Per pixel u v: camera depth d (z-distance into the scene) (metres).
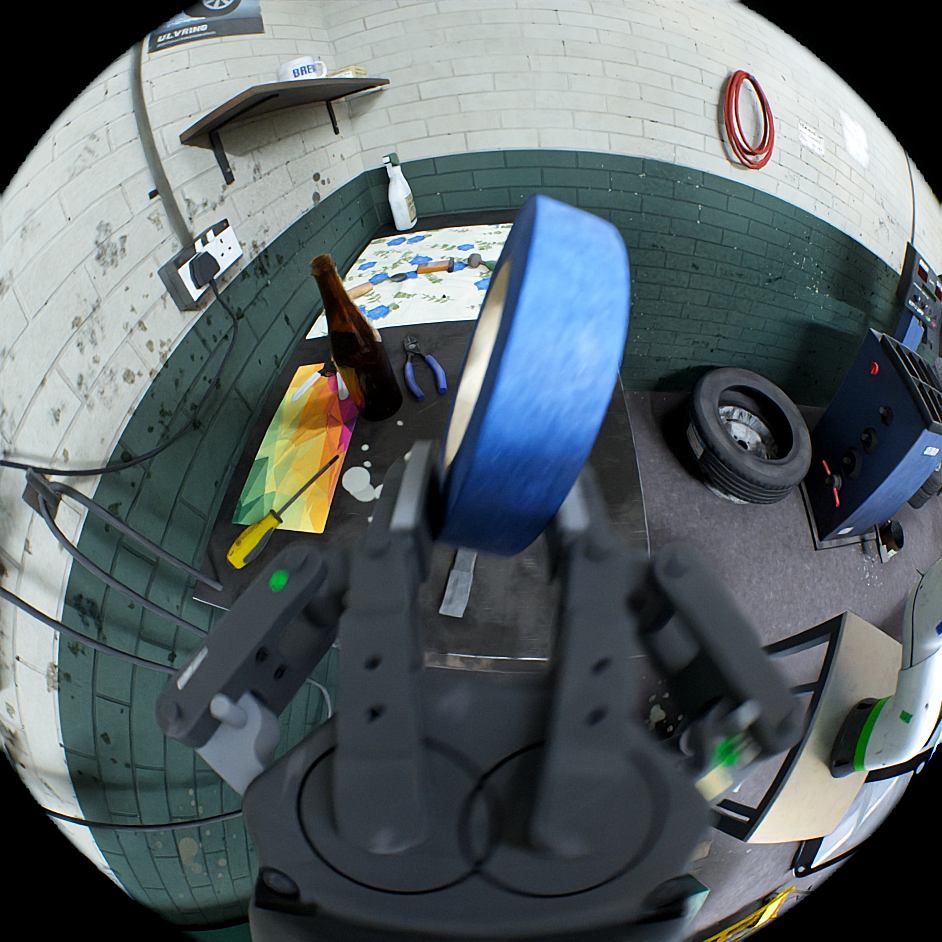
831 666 0.307
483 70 0.591
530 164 0.889
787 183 0.606
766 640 0.980
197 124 0.236
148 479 0.386
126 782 0.174
